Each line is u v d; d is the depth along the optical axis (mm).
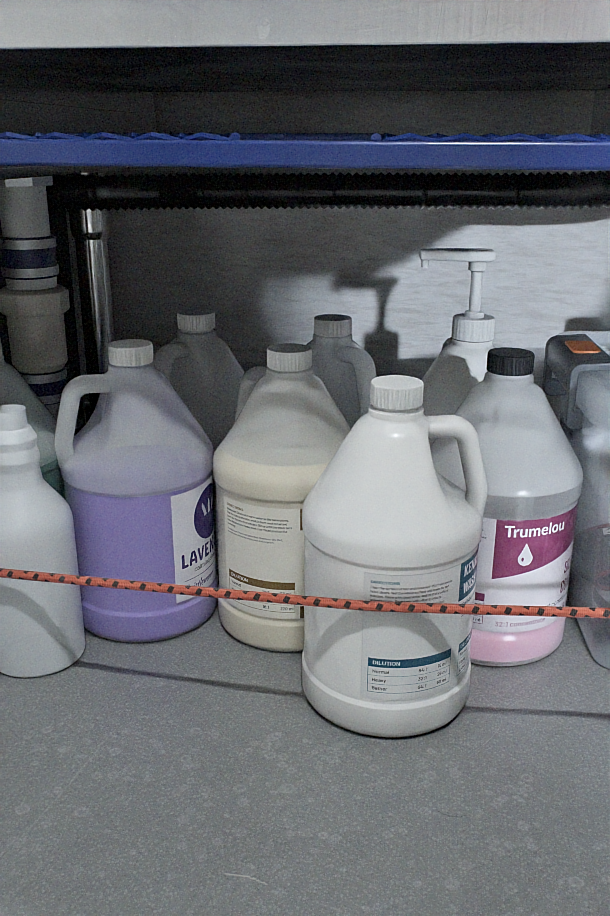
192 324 947
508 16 533
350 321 940
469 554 688
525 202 1005
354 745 710
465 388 909
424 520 657
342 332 934
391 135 598
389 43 549
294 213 1166
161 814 636
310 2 547
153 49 586
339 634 697
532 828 625
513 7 531
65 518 777
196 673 806
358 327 1207
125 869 588
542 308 1160
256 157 601
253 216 1176
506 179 998
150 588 706
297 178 1035
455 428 687
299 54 615
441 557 662
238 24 558
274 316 1219
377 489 661
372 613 675
